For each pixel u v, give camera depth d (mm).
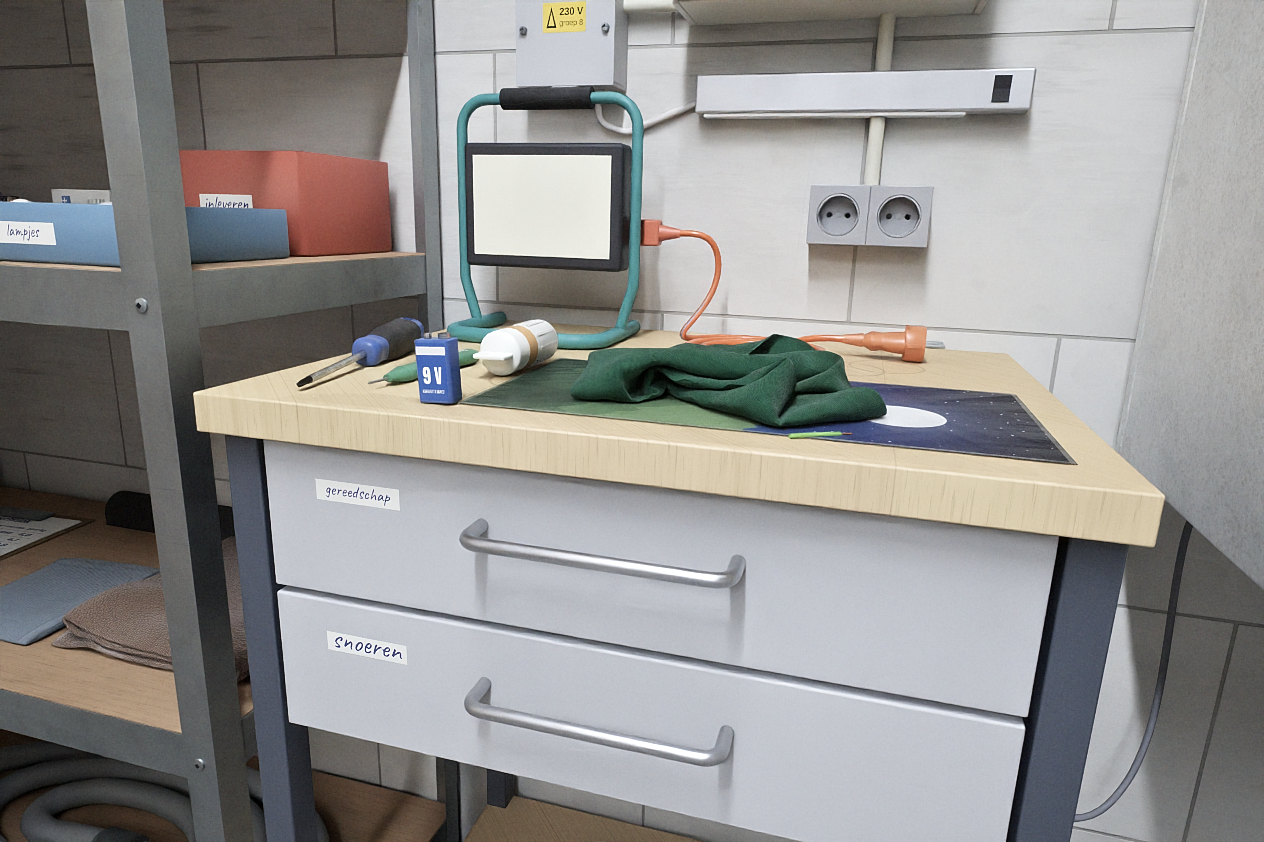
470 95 965
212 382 1179
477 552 556
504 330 646
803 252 897
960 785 494
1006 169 821
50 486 1328
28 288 649
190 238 698
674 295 951
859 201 828
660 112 906
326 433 544
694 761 502
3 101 1168
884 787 509
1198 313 663
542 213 834
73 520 1187
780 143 877
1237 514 566
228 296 680
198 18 1045
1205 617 867
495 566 554
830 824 527
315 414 543
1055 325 842
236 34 1035
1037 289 839
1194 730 898
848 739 509
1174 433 687
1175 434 685
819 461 452
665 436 488
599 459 490
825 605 492
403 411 531
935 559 466
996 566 457
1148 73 768
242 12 1025
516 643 564
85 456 1289
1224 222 631
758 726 525
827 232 844
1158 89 768
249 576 622
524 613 557
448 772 1178
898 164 848
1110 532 417
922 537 465
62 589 970
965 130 823
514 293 1009
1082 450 483
